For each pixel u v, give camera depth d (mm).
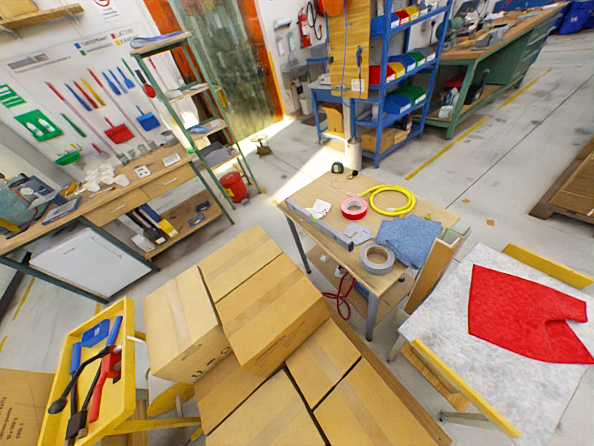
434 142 2501
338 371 834
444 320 633
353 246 785
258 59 4686
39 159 2477
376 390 768
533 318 563
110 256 1767
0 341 1932
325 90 2460
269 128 4240
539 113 2405
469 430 911
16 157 2205
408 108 2199
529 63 2709
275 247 1015
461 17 2167
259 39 4489
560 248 1339
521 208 1606
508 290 644
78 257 1633
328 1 1595
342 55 1909
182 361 793
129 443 962
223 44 5466
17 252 2803
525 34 2323
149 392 983
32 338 1865
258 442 745
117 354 760
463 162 2130
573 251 1309
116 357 749
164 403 979
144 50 1450
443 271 706
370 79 1909
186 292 953
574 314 557
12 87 2227
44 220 1412
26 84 2261
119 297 1961
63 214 1439
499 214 1615
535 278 653
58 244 1548
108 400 681
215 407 849
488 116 2616
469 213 1687
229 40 5496
